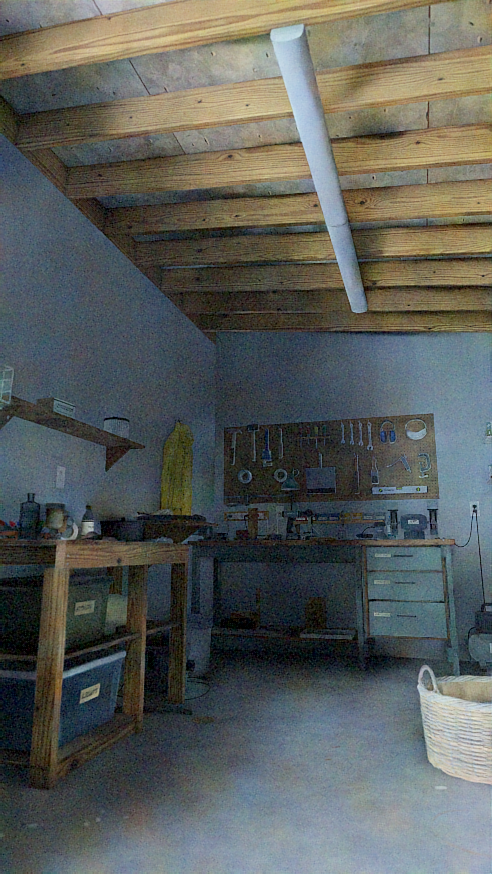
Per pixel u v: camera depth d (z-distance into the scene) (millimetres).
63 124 2670
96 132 2596
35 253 2839
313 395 5000
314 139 2359
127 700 2581
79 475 3088
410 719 2745
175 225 3347
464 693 2412
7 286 2625
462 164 2485
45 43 2228
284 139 2726
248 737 2479
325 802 1837
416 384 4744
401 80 2172
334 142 2670
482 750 1993
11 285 2652
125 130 2546
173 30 2037
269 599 4756
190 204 3345
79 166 3129
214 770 2106
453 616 3757
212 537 4362
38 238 2870
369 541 3988
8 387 2589
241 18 1953
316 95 2151
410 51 2161
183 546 3114
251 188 3149
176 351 4475
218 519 5037
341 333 5036
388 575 3911
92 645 2285
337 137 2669
